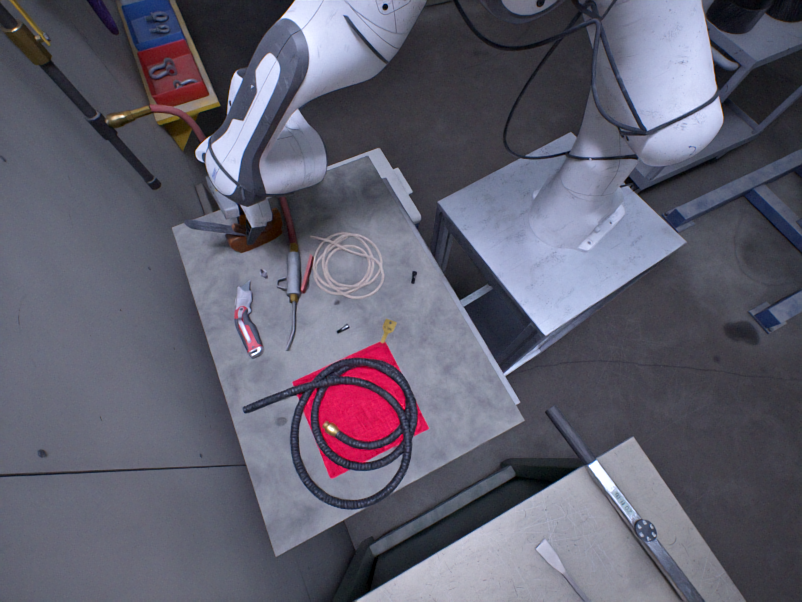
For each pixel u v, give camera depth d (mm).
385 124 2266
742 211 2055
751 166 2175
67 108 734
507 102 2346
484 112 2312
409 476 646
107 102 973
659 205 2064
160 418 573
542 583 657
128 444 479
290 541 608
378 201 860
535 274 794
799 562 1444
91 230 621
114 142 782
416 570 662
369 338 737
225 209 649
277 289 775
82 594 335
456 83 2404
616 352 1749
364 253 802
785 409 1660
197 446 643
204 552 531
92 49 1048
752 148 2226
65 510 355
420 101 2341
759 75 2463
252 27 2588
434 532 1226
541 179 889
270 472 646
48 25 825
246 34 2560
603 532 687
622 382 1697
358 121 2273
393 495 1515
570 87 2402
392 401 670
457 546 677
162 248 893
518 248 817
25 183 510
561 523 692
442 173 2131
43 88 677
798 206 2072
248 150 463
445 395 698
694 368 1724
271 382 703
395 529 1349
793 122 2308
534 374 1706
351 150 2187
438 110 2314
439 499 1512
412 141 2218
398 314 757
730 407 1660
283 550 603
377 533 1465
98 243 624
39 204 520
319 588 900
